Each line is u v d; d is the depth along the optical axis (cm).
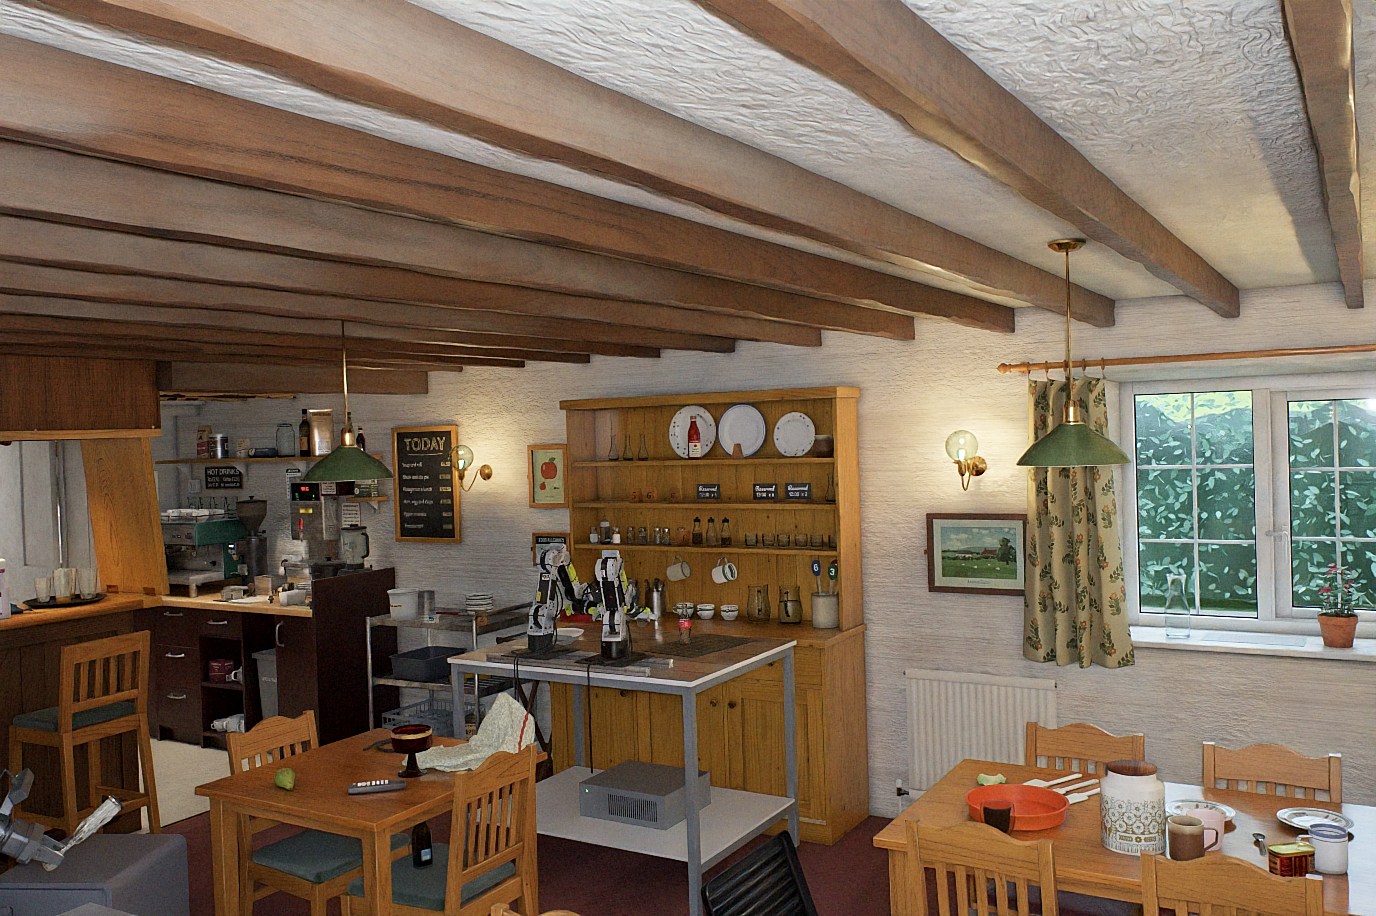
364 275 298.0
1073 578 484.8
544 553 474.7
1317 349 431.5
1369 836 292.4
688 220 262.9
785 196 207.6
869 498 535.4
